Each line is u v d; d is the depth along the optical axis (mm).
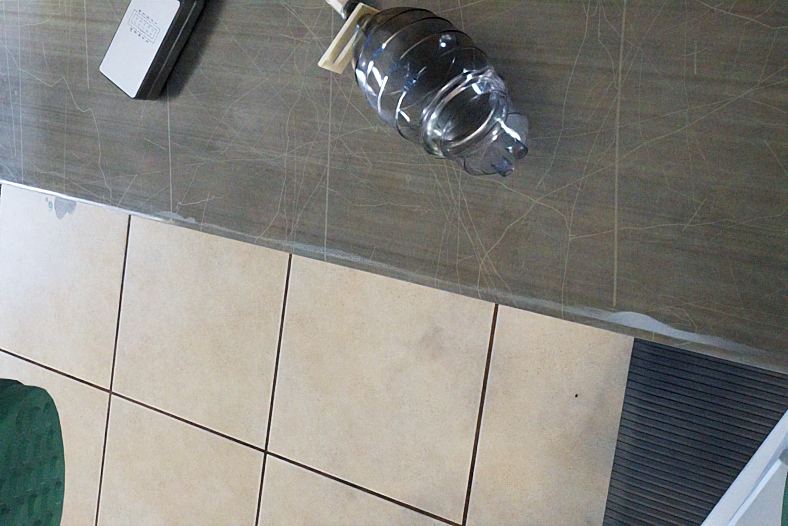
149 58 410
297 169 387
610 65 318
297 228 387
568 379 1199
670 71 308
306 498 1416
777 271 292
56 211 1694
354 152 372
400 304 1326
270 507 1452
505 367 1244
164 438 1566
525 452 1231
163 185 426
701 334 304
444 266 352
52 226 1702
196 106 415
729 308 299
